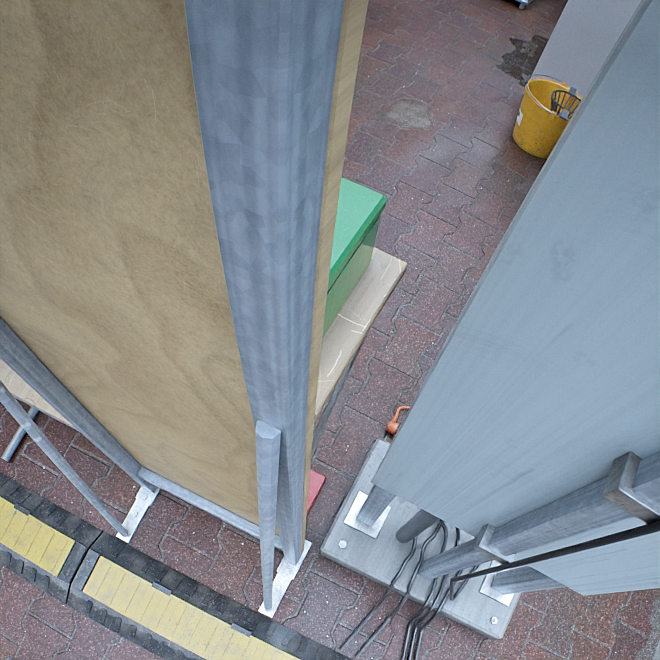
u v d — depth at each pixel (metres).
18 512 1.245
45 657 1.253
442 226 1.664
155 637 1.290
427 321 1.594
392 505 1.384
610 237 0.264
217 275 0.274
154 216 0.236
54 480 1.319
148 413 0.668
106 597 1.265
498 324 0.393
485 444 0.603
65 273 0.343
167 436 0.753
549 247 0.295
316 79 0.118
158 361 0.455
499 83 1.873
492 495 0.740
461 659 1.465
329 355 0.478
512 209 1.738
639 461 0.469
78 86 0.152
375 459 1.392
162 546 1.356
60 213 0.259
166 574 1.331
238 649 1.313
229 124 0.125
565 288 0.322
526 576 1.182
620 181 0.225
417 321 1.587
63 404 0.760
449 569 1.141
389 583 1.360
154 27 0.119
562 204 0.259
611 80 0.173
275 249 0.181
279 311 0.225
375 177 1.649
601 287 0.305
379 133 1.689
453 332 0.432
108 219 0.252
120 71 0.142
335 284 0.413
